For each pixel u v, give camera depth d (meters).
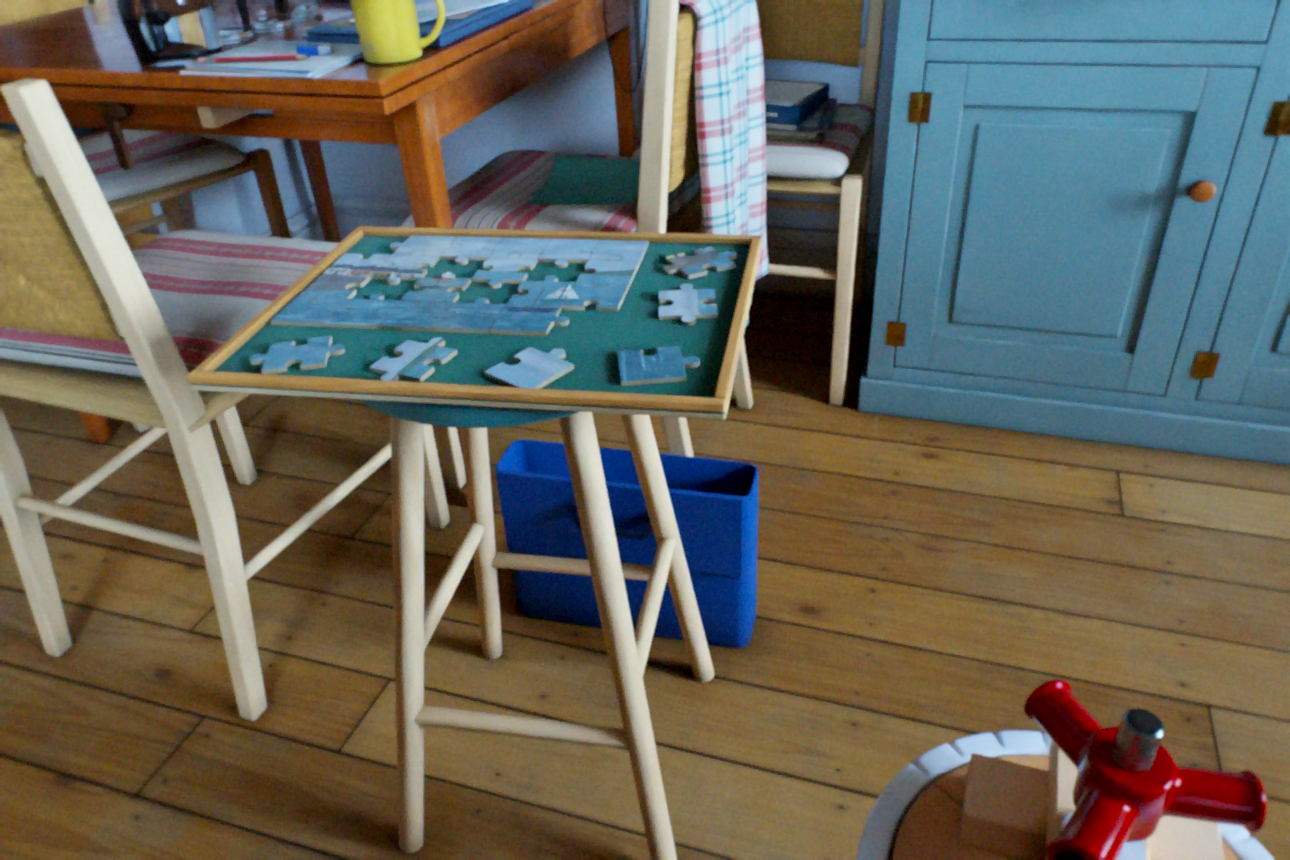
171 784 1.216
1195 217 1.498
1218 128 1.424
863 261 2.141
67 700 1.344
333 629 1.434
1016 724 1.226
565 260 0.954
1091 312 1.630
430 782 1.198
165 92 1.277
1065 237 1.578
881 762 1.188
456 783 1.195
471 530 1.165
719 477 1.301
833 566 1.493
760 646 1.360
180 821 1.171
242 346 0.841
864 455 1.738
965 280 1.670
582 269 0.944
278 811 1.175
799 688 1.293
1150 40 1.393
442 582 1.089
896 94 1.541
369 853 1.120
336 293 0.916
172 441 1.113
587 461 0.843
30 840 1.160
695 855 1.097
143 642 1.432
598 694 1.302
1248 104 1.401
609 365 0.779
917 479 1.670
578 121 2.269
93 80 1.305
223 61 1.258
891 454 1.737
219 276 1.332
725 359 0.761
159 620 1.470
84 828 1.170
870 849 0.622
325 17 1.561
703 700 1.284
